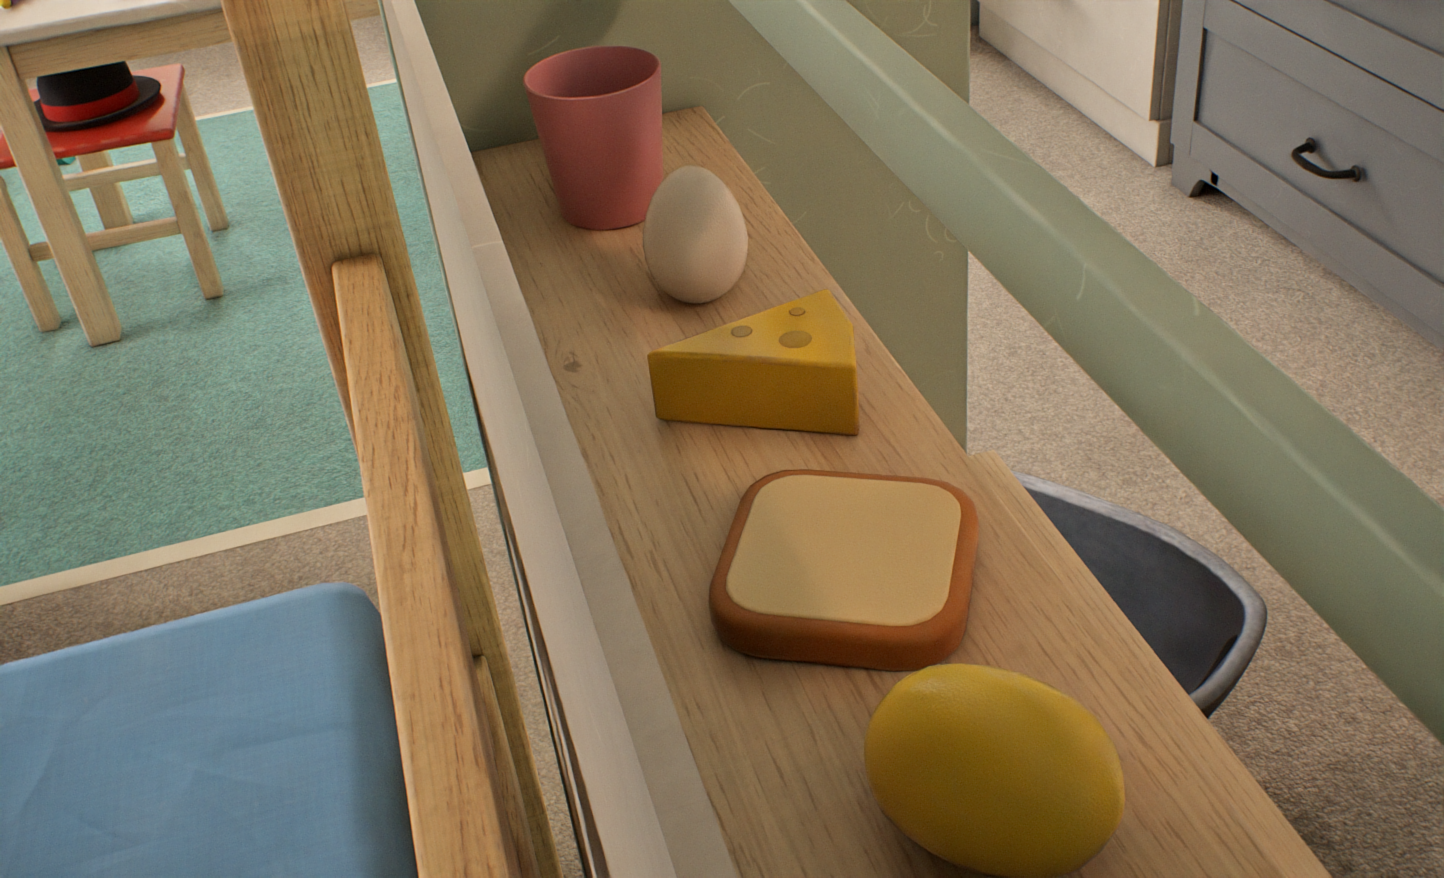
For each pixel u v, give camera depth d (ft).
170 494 6.091
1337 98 6.080
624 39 2.337
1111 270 1.068
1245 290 6.712
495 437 1.903
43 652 5.361
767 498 1.464
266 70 2.604
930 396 2.933
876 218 2.664
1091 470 5.709
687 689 1.320
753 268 1.957
